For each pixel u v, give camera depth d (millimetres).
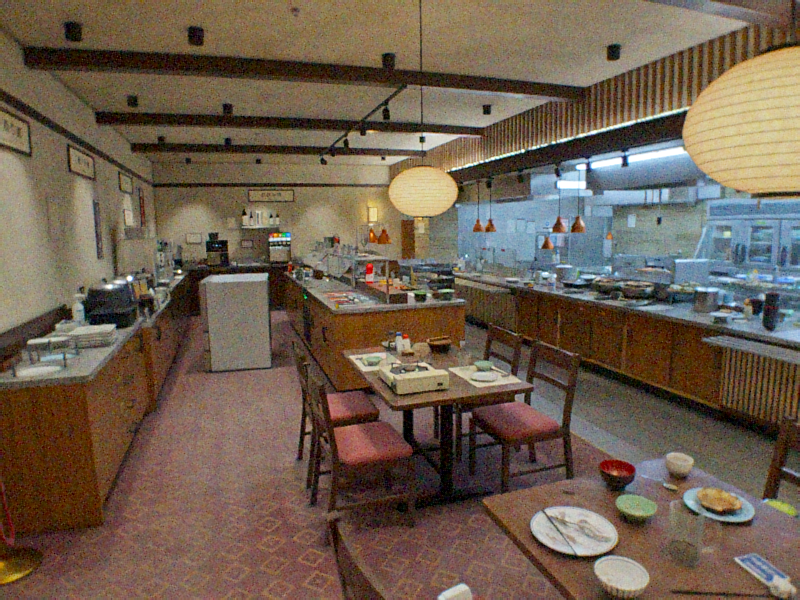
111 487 3073
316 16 3116
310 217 10439
